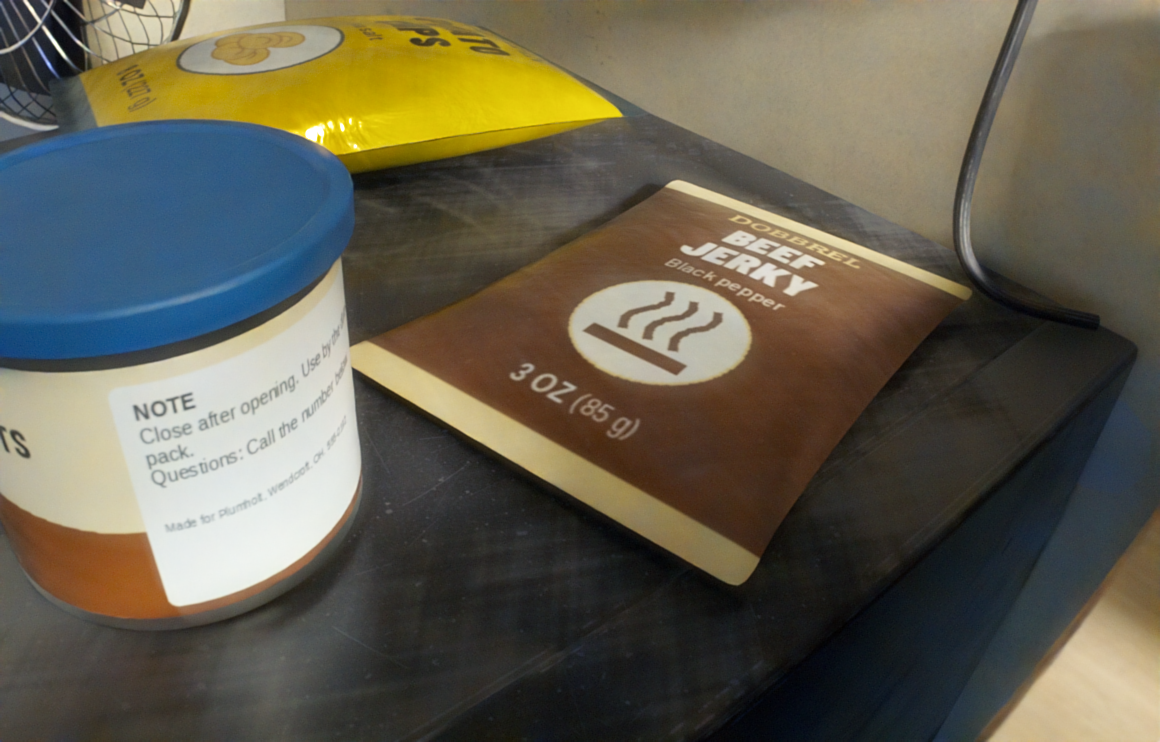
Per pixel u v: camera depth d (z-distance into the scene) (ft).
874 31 1.384
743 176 1.524
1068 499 1.389
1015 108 1.251
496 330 0.972
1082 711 0.357
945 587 0.963
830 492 0.866
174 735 0.586
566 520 0.806
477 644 0.684
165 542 0.607
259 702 0.618
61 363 0.511
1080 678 0.372
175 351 0.537
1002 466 0.923
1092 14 1.115
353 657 0.661
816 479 0.882
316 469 0.682
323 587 0.715
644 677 0.671
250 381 0.586
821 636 0.724
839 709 0.902
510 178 1.430
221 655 0.648
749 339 0.983
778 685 0.694
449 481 0.835
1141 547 0.447
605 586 0.745
